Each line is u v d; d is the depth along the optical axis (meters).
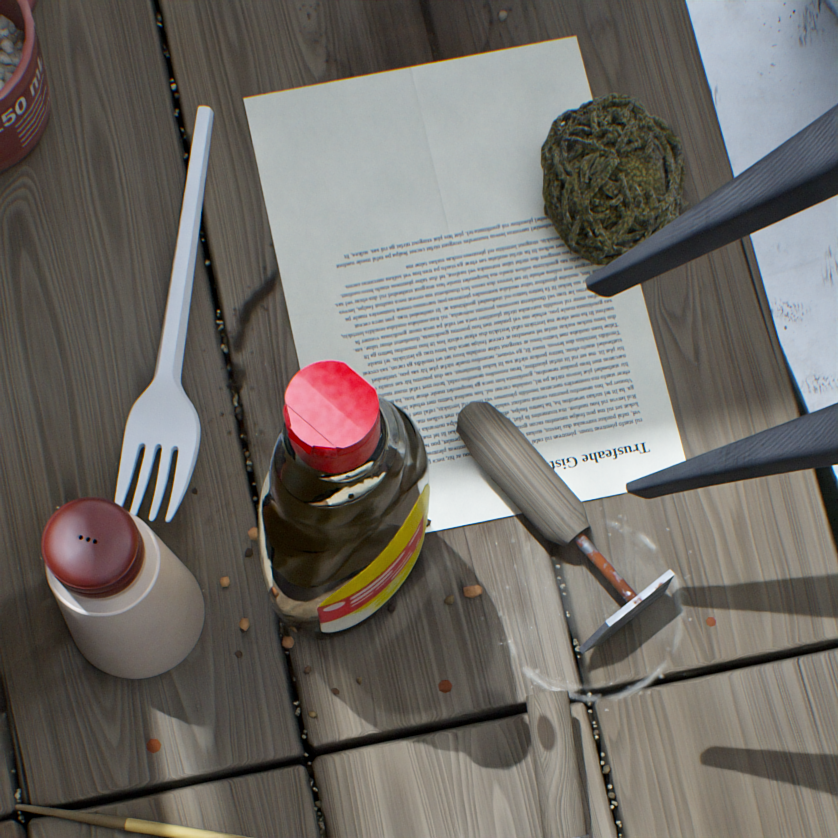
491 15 0.797
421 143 0.781
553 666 0.730
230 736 0.723
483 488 0.746
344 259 0.769
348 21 0.796
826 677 0.731
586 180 0.741
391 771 0.720
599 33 0.795
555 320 0.763
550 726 0.691
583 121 0.749
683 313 0.765
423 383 0.756
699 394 0.757
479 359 0.759
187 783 0.729
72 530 0.626
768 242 0.943
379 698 0.727
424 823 0.715
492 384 0.756
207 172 0.779
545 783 0.691
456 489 0.746
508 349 0.760
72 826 0.714
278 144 0.781
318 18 0.796
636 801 0.719
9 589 0.736
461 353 0.759
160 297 0.766
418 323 0.762
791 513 0.745
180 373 0.749
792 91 0.963
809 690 0.729
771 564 0.740
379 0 0.799
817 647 0.740
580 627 0.735
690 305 0.766
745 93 0.963
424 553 0.741
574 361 0.759
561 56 0.791
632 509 0.745
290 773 0.720
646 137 0.741
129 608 0.650
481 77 0.788
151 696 0.727
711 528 0.744
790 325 0.933
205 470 0.749
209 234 0.774
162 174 0.779
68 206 0.775
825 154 0.502
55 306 0.765
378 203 0.775
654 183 0.745
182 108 0.788
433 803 0.717
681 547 0.742
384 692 0.727
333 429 0.520
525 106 0.785
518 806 0.717
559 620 0.735
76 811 0.711
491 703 0.727
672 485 0.537
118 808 0.716
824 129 0.503
